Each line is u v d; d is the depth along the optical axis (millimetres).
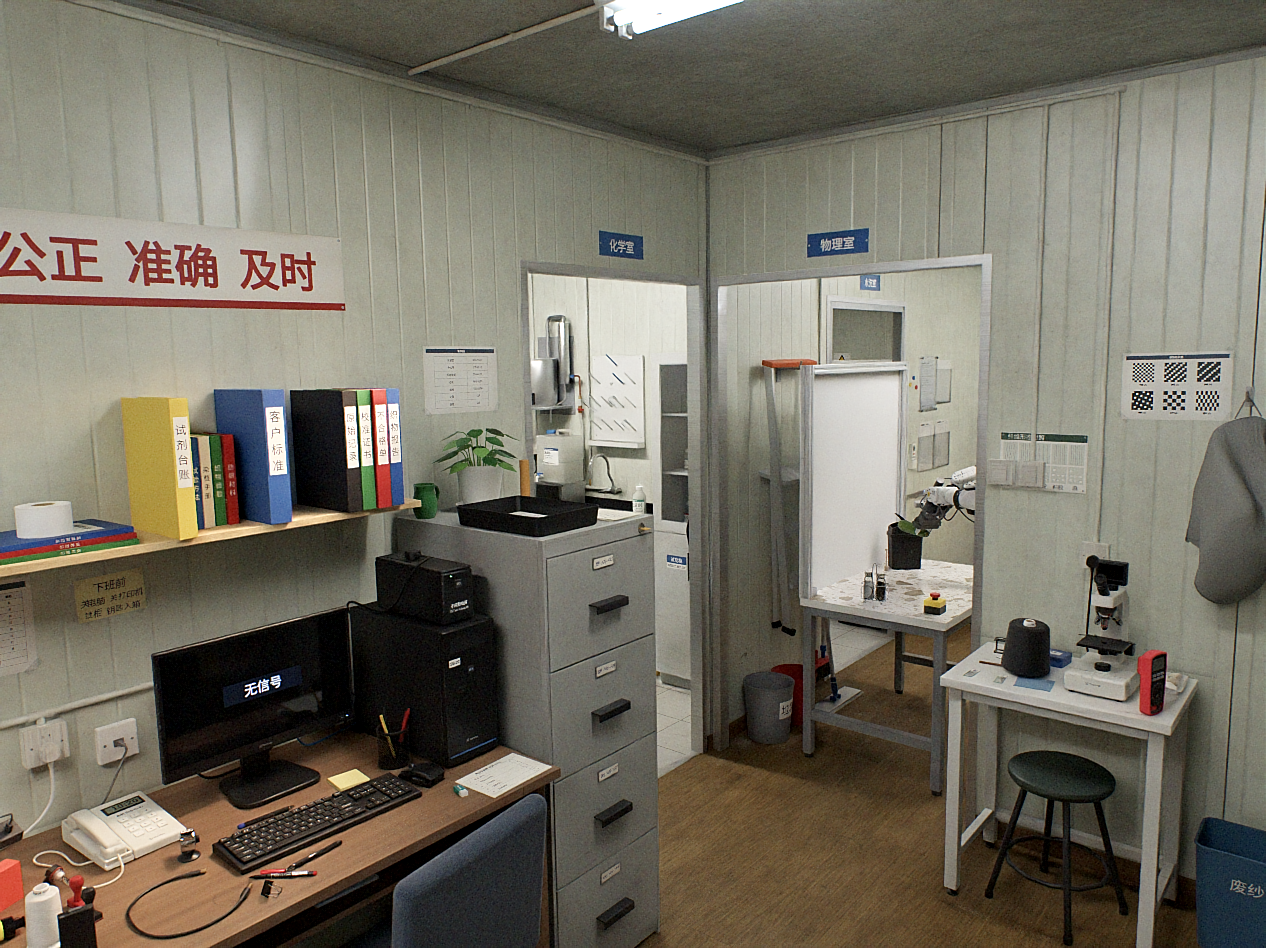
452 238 2830
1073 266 2972
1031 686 2802
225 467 2159
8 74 1910
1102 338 2940
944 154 3198
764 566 4407
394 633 2385
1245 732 2805
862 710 4561
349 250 2556
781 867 3179
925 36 2467
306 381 2481
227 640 2128
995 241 3120
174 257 2191
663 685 4959
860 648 5517
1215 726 2855
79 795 2110
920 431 5756
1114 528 2979
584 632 2465
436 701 2299
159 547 1978
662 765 3989
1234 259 2692
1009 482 3144
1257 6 2294
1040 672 2857
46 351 1998
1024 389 3112
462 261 2866
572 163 3214
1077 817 3153
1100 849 3116
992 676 2896
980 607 3288
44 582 2025
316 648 2309
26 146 1943
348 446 2301
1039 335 3052
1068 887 2753
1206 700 2863
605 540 2509
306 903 1770
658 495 4836
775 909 2940
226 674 2131
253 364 2363
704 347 3903
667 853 3283
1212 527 2634
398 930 1546
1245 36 2515
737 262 3787
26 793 2025
